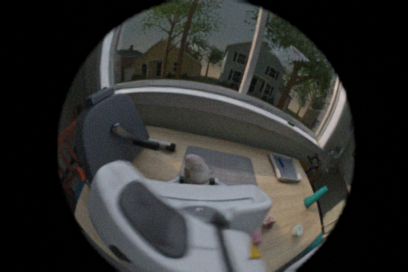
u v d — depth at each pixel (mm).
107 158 185
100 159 156
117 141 225
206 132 665
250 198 113
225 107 519
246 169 470
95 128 126
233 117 555
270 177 459
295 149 669
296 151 682
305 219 248
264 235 232
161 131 567
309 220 234
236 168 463
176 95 474
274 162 513
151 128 572
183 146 510
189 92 489
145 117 611
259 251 181
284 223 260
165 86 544
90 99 89
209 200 109
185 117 600
